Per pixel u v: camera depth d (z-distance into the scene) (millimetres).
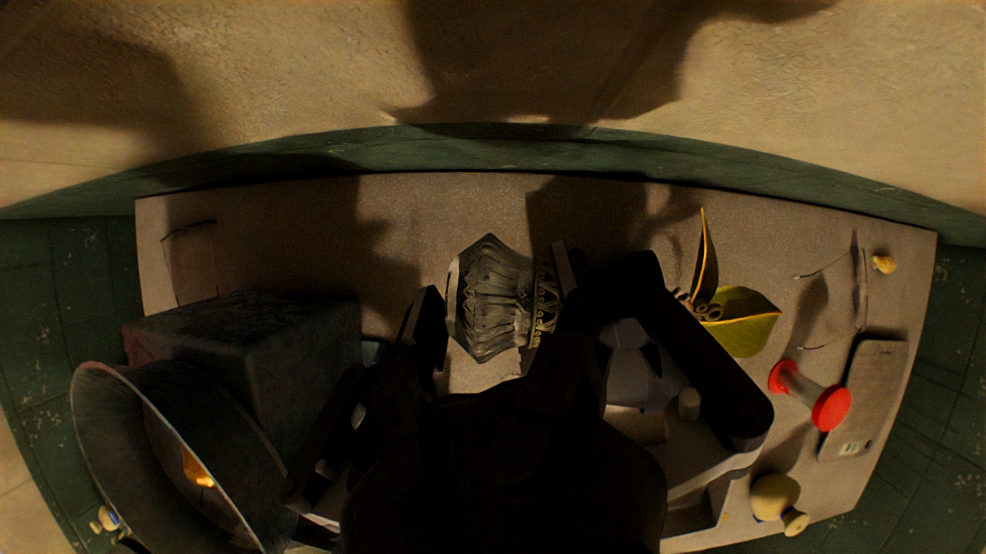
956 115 57
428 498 67
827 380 366
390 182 361
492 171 355
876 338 350
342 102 142
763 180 261
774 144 155
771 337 362
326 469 86
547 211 356
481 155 282
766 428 51
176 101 103
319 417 105
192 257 393
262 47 81
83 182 209
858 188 205
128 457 182
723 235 347
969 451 349
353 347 365
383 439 81
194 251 391
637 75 108
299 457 92
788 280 349
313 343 282
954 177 107
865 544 563
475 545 57
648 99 130
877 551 512
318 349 291
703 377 66
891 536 488
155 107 102
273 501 176
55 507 412
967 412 379
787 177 229
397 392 94
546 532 54
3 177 119
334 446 96
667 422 69
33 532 325
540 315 139
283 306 311
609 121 168
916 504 449
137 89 82
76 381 136
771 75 85
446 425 86
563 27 82
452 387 395
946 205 168
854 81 69
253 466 173
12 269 393
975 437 343
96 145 125
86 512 504
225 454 154
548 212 356
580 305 102
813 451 386
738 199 339
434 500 67
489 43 94
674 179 332
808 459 389
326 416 104
